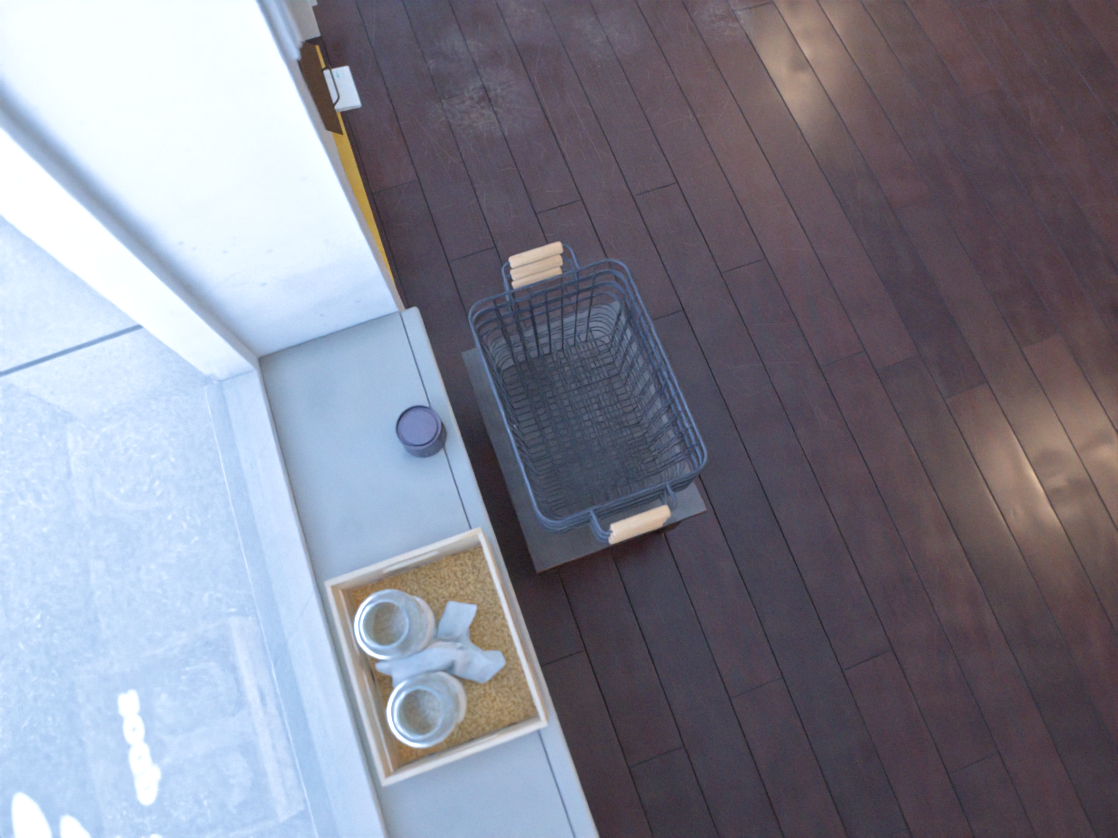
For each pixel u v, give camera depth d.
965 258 1.894
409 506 1.250
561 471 1.426
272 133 0.847
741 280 1.872
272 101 0.803
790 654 1.619
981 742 1.566
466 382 1.793
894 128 2.006
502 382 1.333
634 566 1.672
